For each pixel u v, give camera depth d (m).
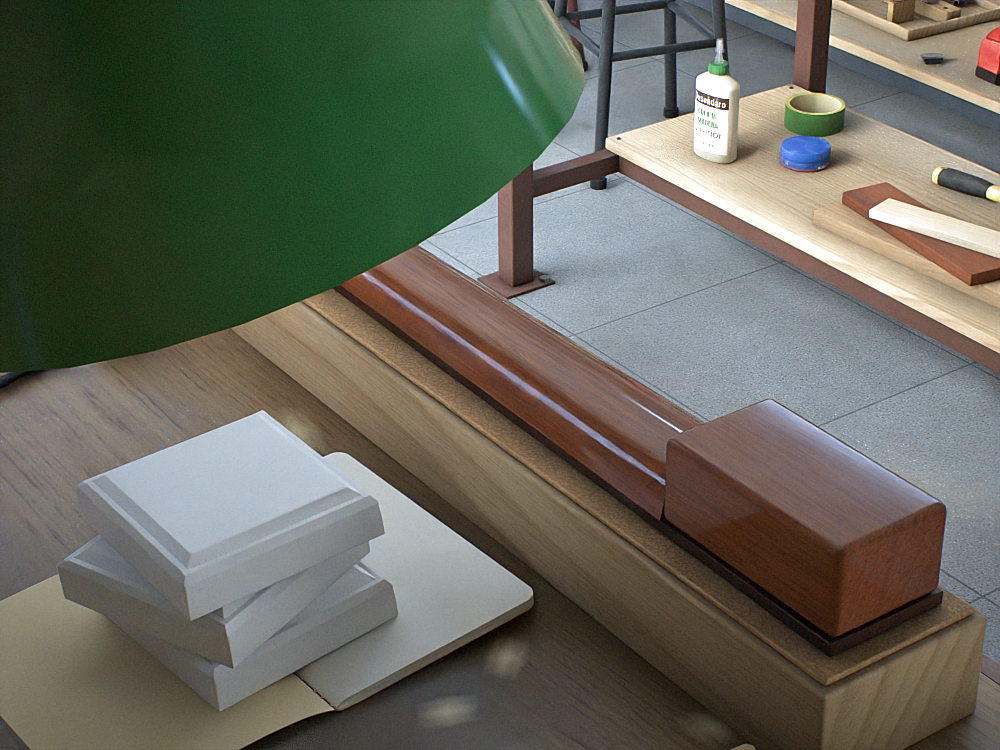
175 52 0.349
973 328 2.568
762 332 2.957
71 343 0.358
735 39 4.021
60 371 1.039
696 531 0.790
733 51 3.963
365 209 0.354
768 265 3.147
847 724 0.743
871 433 2.707
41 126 0.352
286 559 0.785
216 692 0.785
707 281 3.102
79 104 0.350
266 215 0.349
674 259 3.169
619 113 3.693
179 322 0.353
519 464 0.867
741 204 2.897
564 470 0.857
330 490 0.801
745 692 0.769
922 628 0.758
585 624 0.846
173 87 0.348
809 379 2.835
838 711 0.736
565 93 0.390
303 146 0.349
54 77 0.352
